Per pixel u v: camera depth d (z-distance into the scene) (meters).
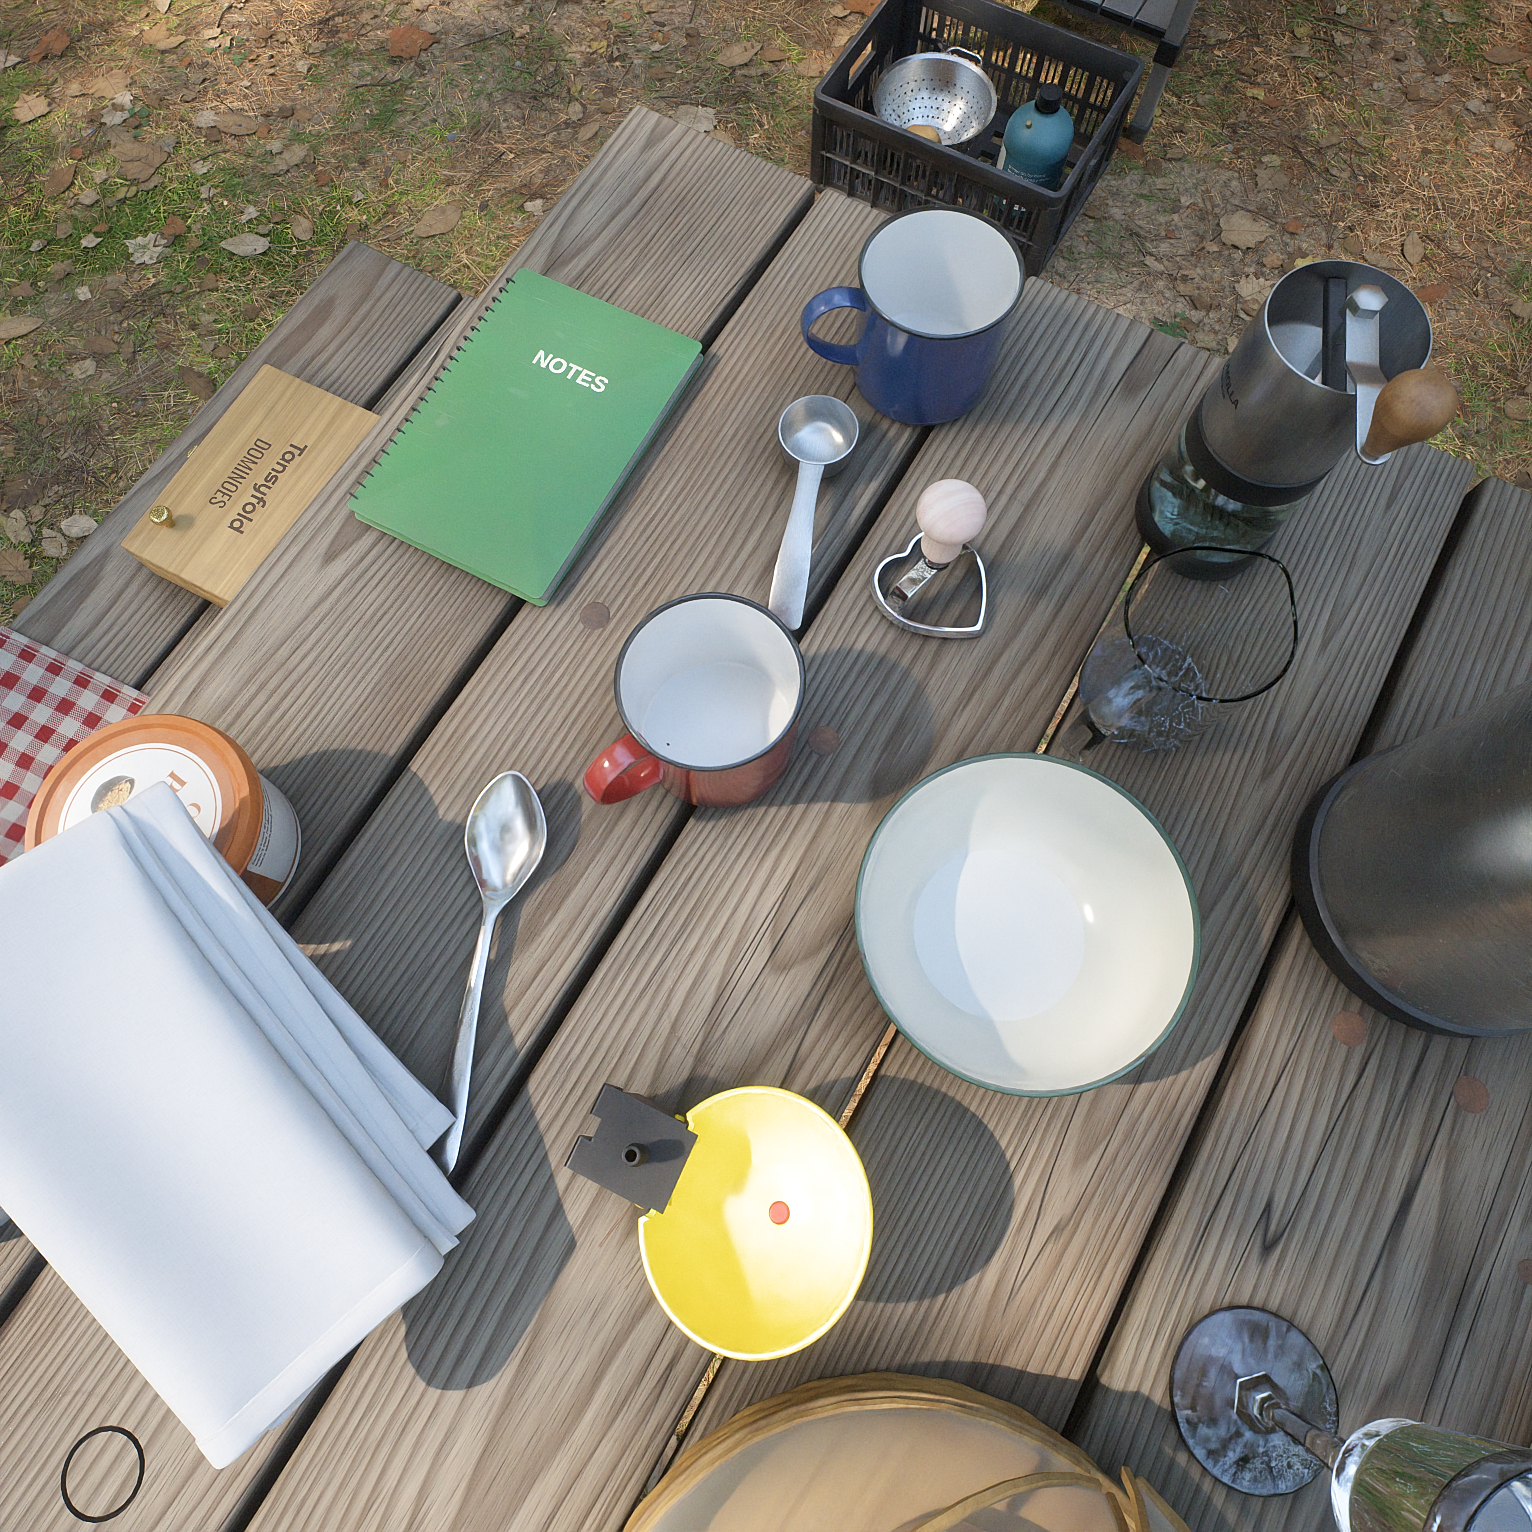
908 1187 0.461
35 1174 0.357
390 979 0.493
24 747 0.859
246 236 1.585
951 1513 0.337
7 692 0.876
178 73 1.695
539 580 0.546
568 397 0.582
